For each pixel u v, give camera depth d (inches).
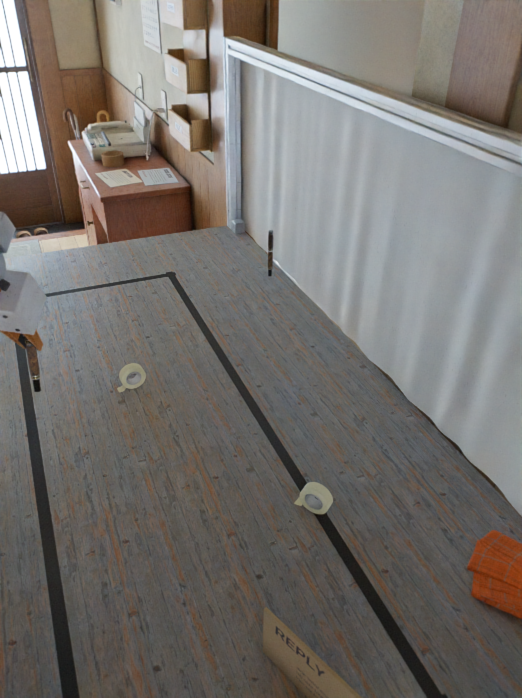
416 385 49.21
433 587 35.88
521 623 34.02
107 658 32.12
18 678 31.20
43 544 38.16
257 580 36.15
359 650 32.62
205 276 69.22
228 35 76.27
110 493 41.76
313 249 62.05
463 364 43.05
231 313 62.33
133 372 50.89
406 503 41.27
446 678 31.42
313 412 49.23
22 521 39.66
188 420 48.25
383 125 46.13
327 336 58.84
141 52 118.72
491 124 35.84
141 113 115.24
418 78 43.85
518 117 36.18
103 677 31.29
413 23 68.36
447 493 42.07
